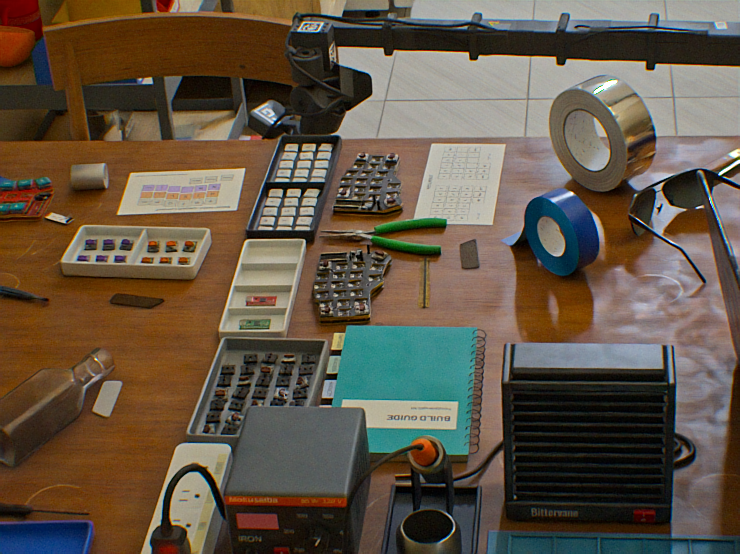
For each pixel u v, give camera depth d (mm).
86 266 1941
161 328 1850
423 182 2084
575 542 1509
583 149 2052
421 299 1864
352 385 1716
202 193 2099
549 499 1528
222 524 1566
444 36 2277
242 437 1527
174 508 1538
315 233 1986
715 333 1771
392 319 1834
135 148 2214
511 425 1485
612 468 1502
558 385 1451
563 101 2016
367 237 1968
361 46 2322
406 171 2112
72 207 2092
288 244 1963
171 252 1977
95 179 2107
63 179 2155
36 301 1914
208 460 1594
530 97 3909
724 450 1608
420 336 1784
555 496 1526
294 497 1456
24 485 1634
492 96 3926
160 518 1527
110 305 1896
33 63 2970
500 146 2149
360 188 2068
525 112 3847
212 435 1646
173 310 1879
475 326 1812
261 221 2015
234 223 2032
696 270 1848
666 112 3800
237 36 2531
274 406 1564
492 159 2122
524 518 1537
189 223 2039
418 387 1708
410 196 2058
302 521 1469
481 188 2062
